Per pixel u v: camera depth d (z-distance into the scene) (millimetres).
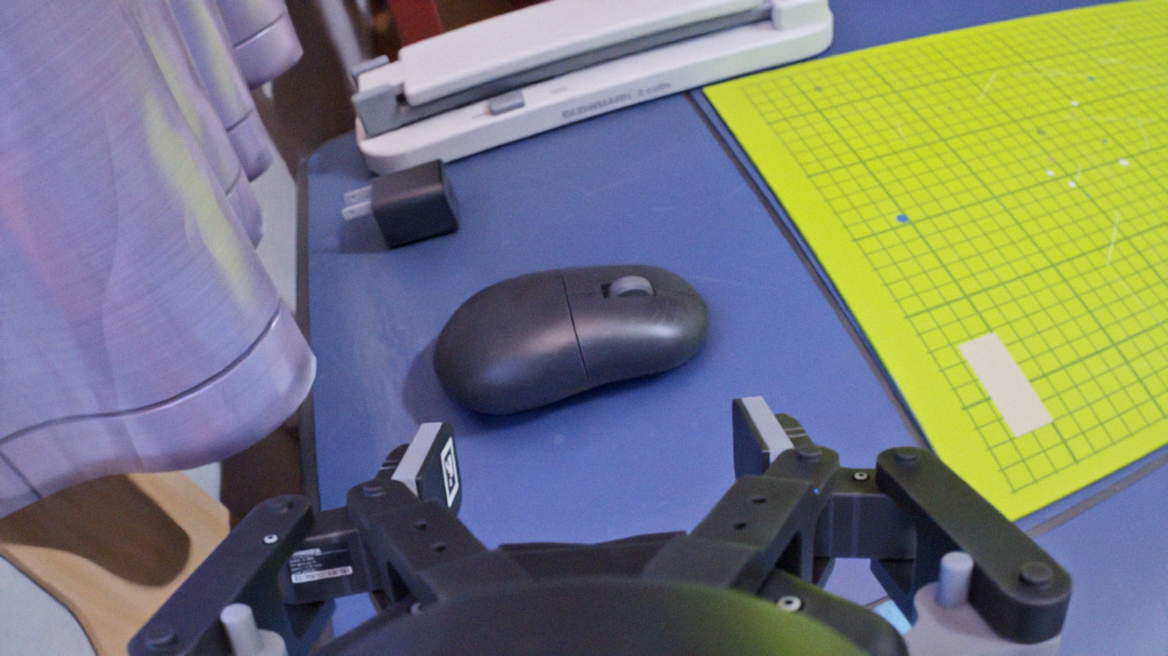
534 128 448
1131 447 253
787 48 444
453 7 952
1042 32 434
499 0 937
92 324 193
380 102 433
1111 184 339
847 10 488
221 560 126
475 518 302
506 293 323
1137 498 243
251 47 389
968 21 459
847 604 102
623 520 289
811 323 329
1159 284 295
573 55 443
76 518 317
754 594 106
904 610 131
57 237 173
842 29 473
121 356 203
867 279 334
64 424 221
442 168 404
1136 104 374
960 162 369
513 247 396
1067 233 326
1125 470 251
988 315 308
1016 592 94
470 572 105
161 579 364
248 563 125
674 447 305
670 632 60
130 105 170
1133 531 235
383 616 110
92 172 169
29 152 157
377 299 392
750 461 172
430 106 443
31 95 149
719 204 386
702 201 390
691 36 450
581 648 58
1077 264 313
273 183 868
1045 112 383
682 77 445
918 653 97
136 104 171
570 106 442
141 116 173
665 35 444
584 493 300
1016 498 255
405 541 120
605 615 62
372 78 444
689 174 405
